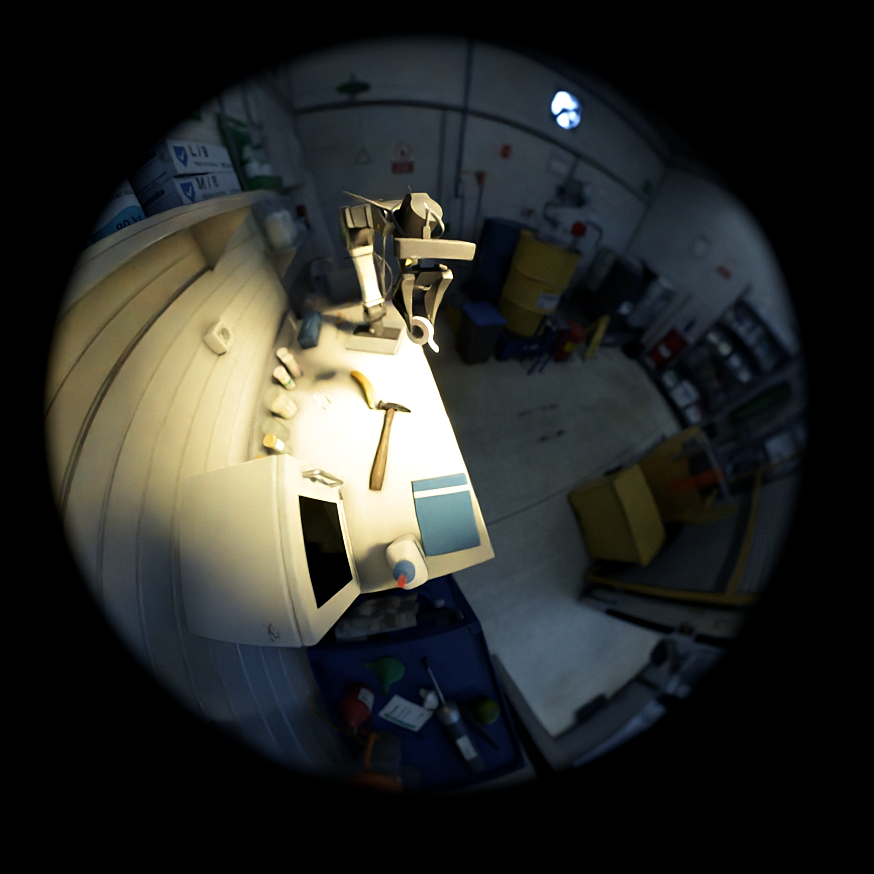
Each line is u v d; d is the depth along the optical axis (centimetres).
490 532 118.5
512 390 179.0
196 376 28.9
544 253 108.8
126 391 12.4
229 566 15.1
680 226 93.2
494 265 170.1
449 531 42.3
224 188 15.6
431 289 34.3
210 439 31.4
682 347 151.6
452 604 84.7
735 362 79.5
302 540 20.7
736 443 87.3
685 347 149.4
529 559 108.2
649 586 55.0
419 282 31.6
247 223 41.2
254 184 32.0
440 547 40.5
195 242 22.4
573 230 90.9
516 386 181.7
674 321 165.0
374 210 26.4
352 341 73.2
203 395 30.7
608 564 94.0
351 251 46.0
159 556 12.0
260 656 18.4
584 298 256.3
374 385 64.5
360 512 44.9
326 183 100.5
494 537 116.8
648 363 206.1
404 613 35.3
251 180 30.2
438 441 55.4
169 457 19.9
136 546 9.0
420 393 63.4
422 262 26.7
